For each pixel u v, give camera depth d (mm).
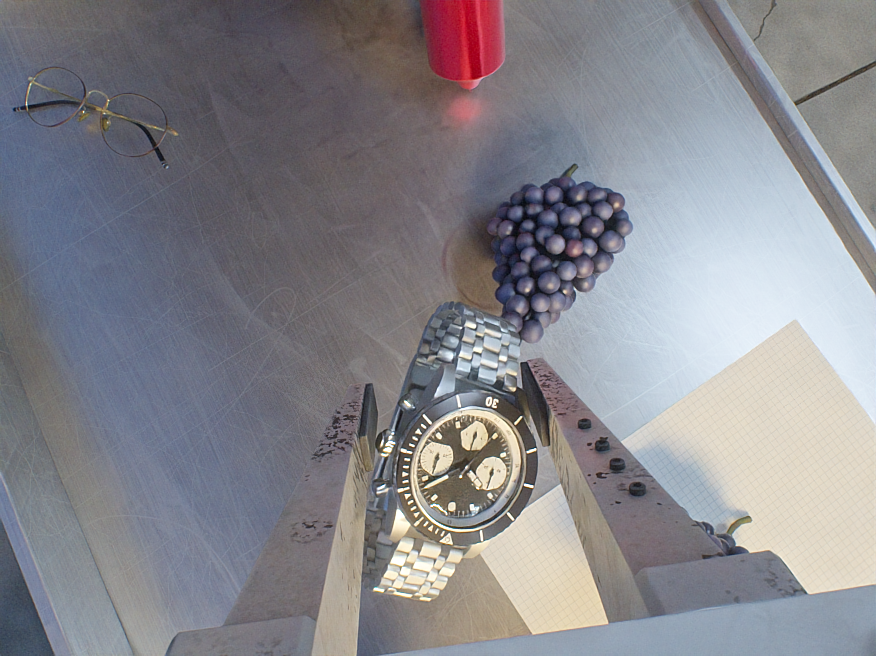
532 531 511
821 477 517
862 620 75
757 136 566
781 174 560
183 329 539
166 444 523
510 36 581
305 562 118
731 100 571
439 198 557
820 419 525
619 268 546
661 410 527
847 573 505
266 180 560
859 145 1500
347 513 142
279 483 518
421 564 193
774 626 76
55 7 587
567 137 566
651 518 117
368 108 570
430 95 572
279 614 106
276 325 539
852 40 1544
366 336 537
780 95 552
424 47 580
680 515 116
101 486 518
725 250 549
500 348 200
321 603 108
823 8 1558
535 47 580
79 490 517
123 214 555
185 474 519
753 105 570
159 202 557
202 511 515
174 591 505
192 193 558
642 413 527
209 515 514
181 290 544
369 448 175
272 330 538
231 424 526
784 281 544
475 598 504
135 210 555
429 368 228
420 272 546
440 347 226
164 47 580
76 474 519
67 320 540
